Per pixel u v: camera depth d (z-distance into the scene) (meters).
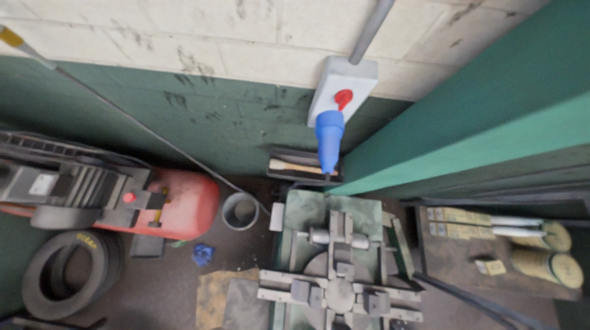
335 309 0.575
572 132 0.162
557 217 1.225
